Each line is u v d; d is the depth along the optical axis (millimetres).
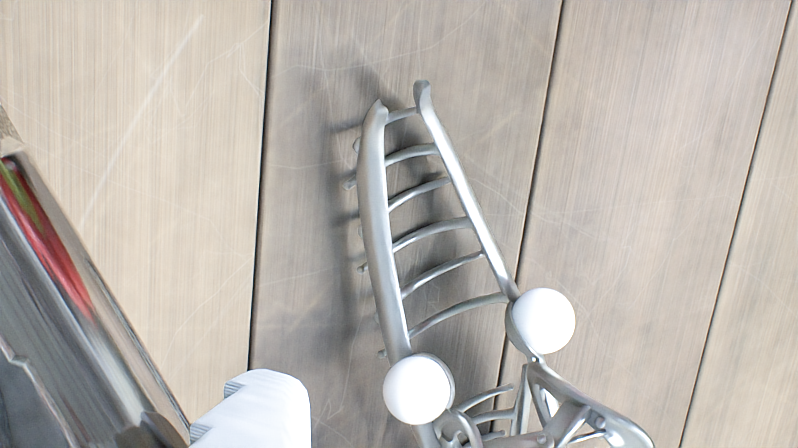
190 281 207
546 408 232
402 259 226
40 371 115
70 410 116
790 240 275
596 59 226
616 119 235
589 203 241
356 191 214
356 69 203
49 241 119
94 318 121
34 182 121
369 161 200
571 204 239
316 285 219
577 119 230
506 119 223
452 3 206
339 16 198
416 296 231
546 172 233
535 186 233
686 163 249
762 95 250
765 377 293
